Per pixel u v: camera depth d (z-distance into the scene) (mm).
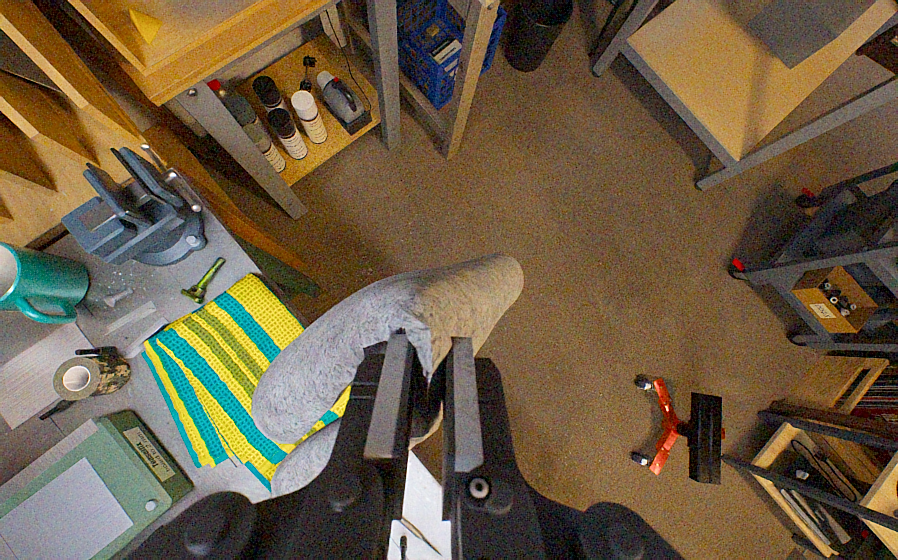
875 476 1347
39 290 435
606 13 1717
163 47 614
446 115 1543
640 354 1482
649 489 1404
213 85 1082
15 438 466
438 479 533
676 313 1527
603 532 54
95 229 425
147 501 429
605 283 1511
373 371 87
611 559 51
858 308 1397
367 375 85
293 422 149
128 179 530
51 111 519
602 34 1565
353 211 1435
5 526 408
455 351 88
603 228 1548
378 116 1315
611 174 1591
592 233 1538
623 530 53
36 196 512
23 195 510
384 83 1089
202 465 483
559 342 1451
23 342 483
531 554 51
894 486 1026
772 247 1629
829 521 1258
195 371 481
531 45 1453
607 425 1423
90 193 521
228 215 774
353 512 54
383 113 1245
